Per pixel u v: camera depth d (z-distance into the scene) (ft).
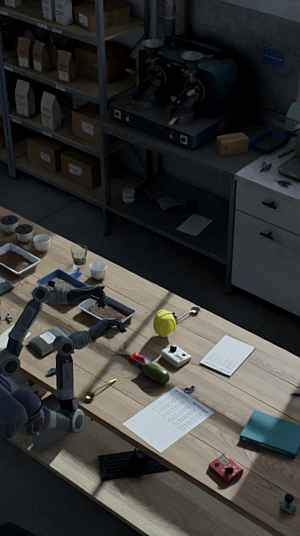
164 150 17.554
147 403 11.639
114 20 18.662
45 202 21.394
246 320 17.762
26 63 20.060
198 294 18.453
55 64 20.116
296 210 16.122
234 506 10.345
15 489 14.308
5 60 20.531
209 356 12.341
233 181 16.851
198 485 10.643
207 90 17.441
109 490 13.093
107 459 13.508
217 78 17.242
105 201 19.674
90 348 12.523
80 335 10.829
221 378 12.021
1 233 14.888
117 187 21.001
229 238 17.630
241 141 17.102
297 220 16.216
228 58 17.713
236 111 18.021
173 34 18.254
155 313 13.156
